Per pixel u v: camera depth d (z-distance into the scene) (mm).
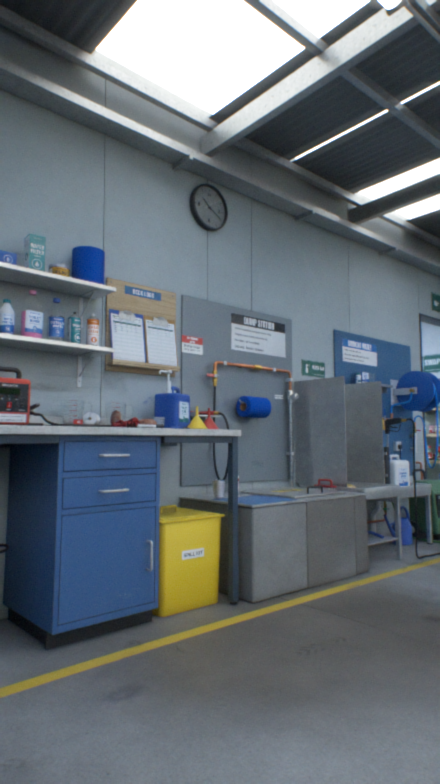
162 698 1754
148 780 1342
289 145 3934
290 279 4130
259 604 2746
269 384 3863
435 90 3343
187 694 1781
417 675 1936
